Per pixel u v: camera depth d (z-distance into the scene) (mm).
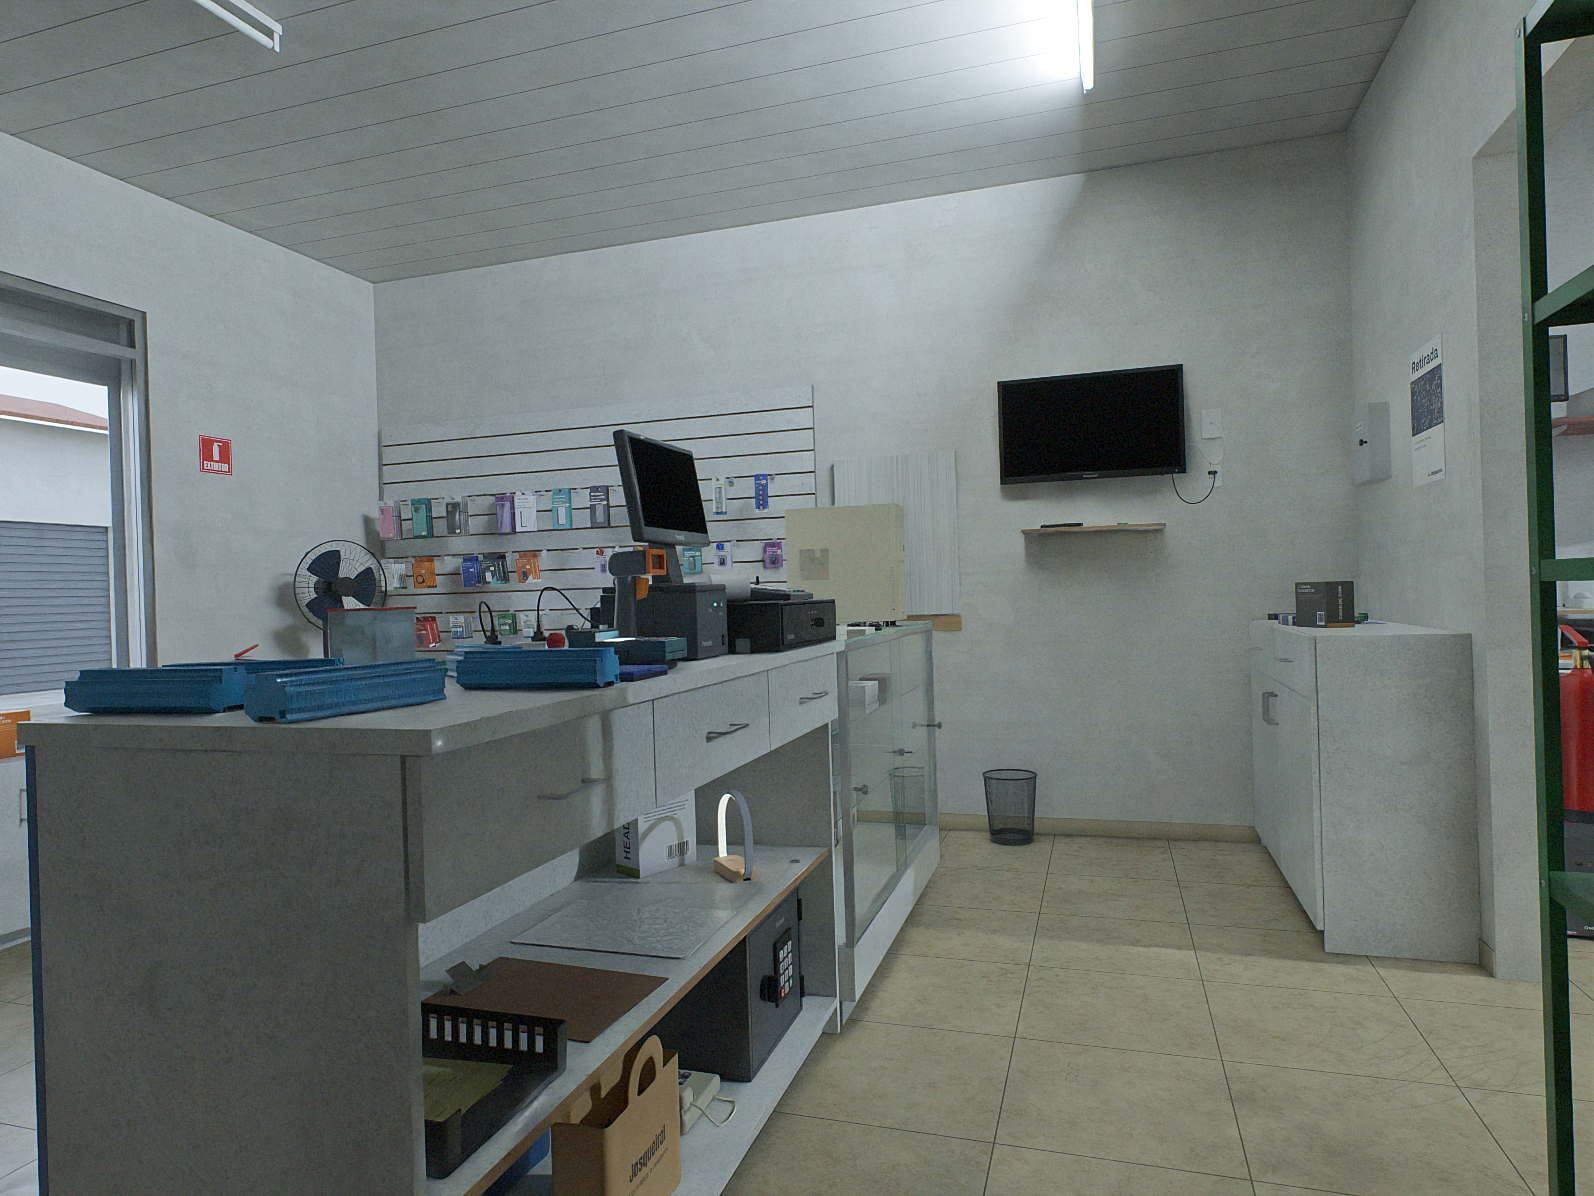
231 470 4298
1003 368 4164
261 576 4437
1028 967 2687
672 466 2203
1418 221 2948
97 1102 1043
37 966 1068
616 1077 1597
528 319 4885
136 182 3871
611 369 4744
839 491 4349
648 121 3501
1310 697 2740
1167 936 2889
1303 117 3628
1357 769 2703
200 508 4148
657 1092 1525
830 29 2964
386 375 5156
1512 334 2495
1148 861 3670
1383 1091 1987
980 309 4192
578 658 1253
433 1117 1145
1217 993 2481
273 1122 968
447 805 949
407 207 4193
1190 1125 1884
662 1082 1544
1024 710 4153
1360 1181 1695
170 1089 1010
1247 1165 1750
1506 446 2501
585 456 4774
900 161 3892
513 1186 1611
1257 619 3869
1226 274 3890
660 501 2101
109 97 3229
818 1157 1815
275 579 4511
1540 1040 2183
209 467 4193
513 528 4873
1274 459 3844
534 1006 1456
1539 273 1296
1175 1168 1748
